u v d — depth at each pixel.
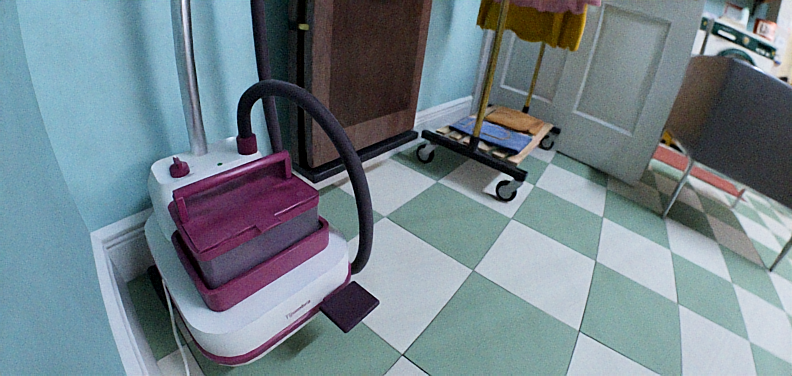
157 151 0.537
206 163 0.475
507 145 1.031
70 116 0.373
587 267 0.771
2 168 0.156
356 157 0.456
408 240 0.812
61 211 0.314
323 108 0.432
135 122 0.479
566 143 1.459
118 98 0.436
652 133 1.126
